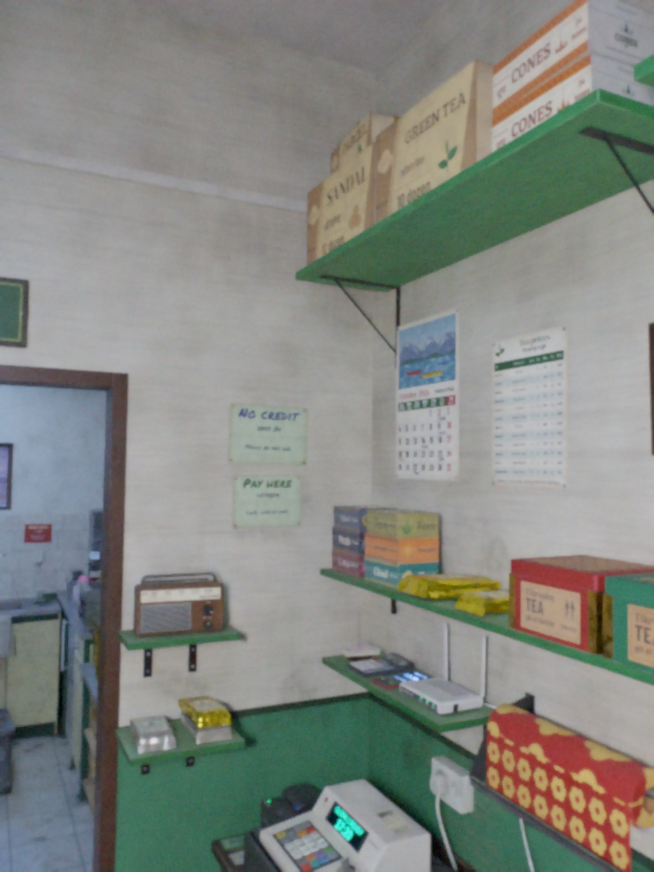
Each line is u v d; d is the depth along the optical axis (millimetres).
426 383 1915
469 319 1761
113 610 1826
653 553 1257
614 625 1081
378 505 2135
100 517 5081
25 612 4738
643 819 1133
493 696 1633
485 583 1593
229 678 1960
